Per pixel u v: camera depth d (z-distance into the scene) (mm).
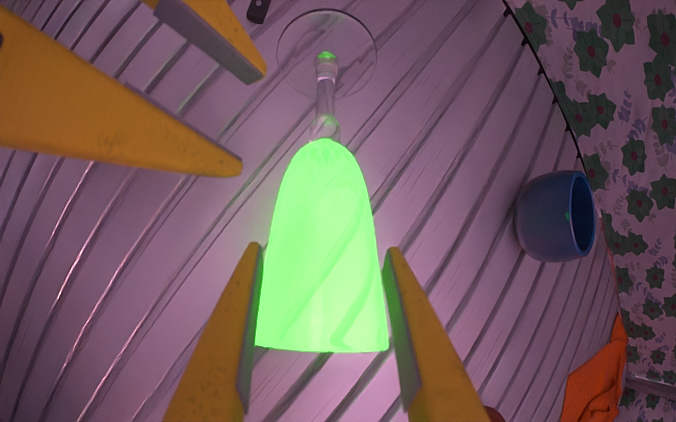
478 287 279
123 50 236
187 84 246
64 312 207
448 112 287
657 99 155
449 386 72
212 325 83
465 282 277
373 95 274
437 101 286
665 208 188
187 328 232
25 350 189
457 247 280
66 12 224
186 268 247
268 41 261
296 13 268
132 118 70
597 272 328
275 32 263
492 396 275
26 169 207
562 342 302
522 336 287
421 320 89
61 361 201
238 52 101
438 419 65
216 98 250
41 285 203
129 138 69
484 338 277
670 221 181
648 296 260
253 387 237
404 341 88
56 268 209
